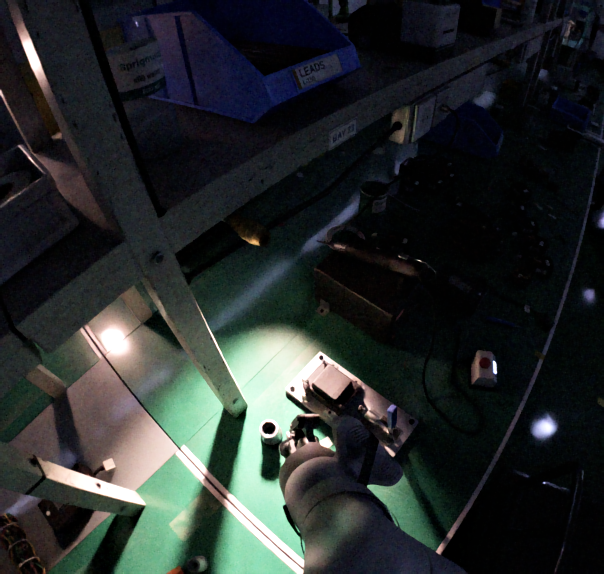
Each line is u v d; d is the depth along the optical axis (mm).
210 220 377
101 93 212
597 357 1524
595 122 1585
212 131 426
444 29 548
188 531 566
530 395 1453
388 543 145
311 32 467
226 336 833
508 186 1154
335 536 169
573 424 1334
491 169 1224
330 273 770
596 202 2171
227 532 565
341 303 798
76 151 233
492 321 803
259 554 539
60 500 388
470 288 820
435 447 641
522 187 1091
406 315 799
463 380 723
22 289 275
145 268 336
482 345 772
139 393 749
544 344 757
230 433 687
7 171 331
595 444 1256
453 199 1089
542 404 1417
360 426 314
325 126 439
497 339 778
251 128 422
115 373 782
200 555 538
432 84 615
